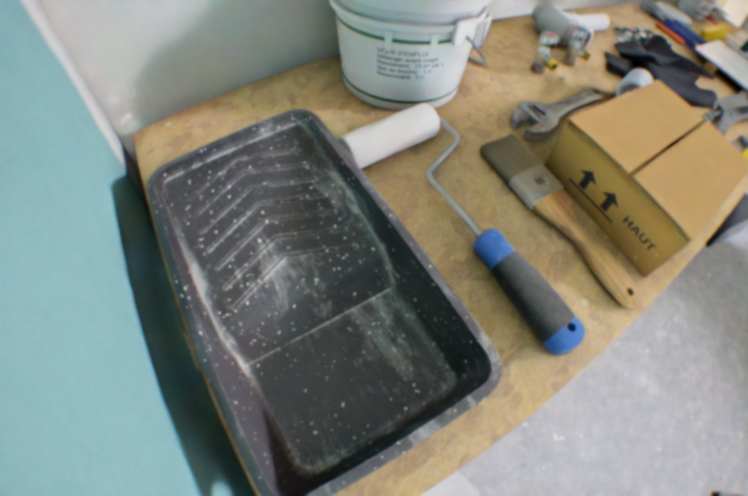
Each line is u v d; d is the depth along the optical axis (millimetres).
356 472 191
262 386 267
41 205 166
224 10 365
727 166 309
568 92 468
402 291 300
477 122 421
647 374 1047
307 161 325
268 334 275
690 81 508
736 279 1233
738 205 1135
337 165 317
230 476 258
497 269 299
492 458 939
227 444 297
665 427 957
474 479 912
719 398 991
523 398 268
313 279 285
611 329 296
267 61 453
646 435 949
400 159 385
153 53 358
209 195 303
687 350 1084
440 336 272
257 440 211
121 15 303
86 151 272
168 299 351
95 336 173
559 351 267
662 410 985
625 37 583
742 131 473
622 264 330
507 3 570
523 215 354
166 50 364
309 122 334
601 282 312
